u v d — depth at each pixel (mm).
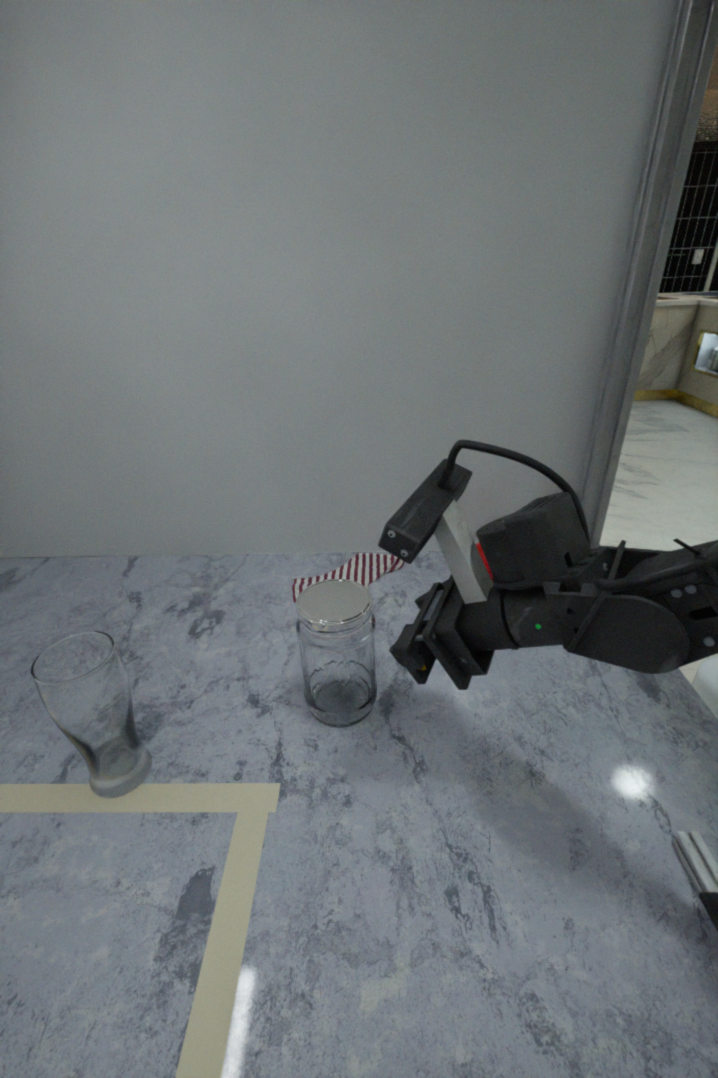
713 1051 342
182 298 741
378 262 711
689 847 440
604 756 545
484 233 691
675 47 582
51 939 413
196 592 850
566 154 645
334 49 602
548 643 395
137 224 697
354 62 607
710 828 473
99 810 511
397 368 782
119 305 749
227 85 621
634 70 604
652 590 308
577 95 617
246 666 688
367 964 391
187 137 648
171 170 665
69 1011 373
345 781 530
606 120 628
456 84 615
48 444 860
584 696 620
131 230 700
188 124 641
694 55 573
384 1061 343
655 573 269
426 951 397
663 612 297
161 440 851
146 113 637
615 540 2523
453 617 421
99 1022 367
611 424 777
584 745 558
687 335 4580
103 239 707
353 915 421
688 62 570
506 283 720
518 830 478
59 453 868
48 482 896
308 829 486
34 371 800
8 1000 380
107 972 393
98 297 744
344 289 730
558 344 758
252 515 917
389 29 592
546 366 775
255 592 844
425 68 608
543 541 356
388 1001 371
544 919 413
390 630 744
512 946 398
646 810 491
